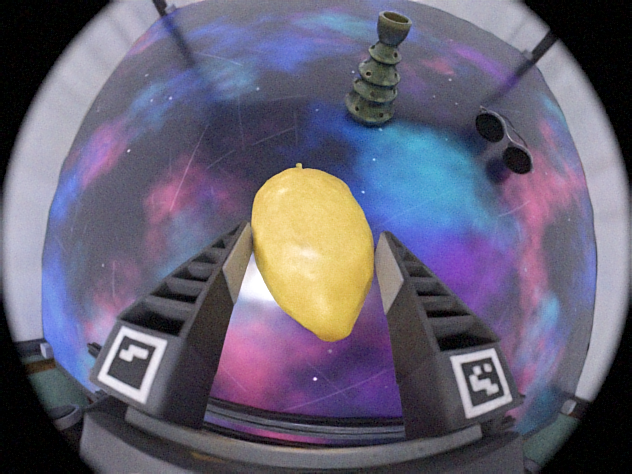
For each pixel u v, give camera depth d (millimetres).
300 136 258
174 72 284
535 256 237
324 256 86
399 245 94
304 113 263
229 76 276
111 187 253
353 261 92
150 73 289
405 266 82
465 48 300
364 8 314
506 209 246
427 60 285
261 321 229
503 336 222
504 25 272
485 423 176
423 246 239
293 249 88
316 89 269
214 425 204
